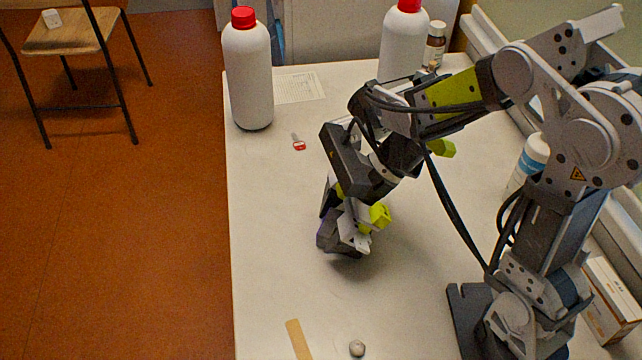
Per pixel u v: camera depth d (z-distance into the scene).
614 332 0.606
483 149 0.906
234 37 0.787
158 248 1.763
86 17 2.048
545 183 0.422
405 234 0.763
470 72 0.444
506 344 0.554
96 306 1.594
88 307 1.591
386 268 0.718
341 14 1.074
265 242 0.747
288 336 0.640
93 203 1.908
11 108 2.321
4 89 2.428
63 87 2.446
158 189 1.967
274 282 0.698
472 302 0.668
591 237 0.764
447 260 0.730
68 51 1.859
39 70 2.550
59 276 1.671
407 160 0.635
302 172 0.855
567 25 0.347
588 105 0.352
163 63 2.611
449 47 1.263
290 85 1.037
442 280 0.705
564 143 0.377
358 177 0.595
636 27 0.625
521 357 0.537
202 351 1.495
